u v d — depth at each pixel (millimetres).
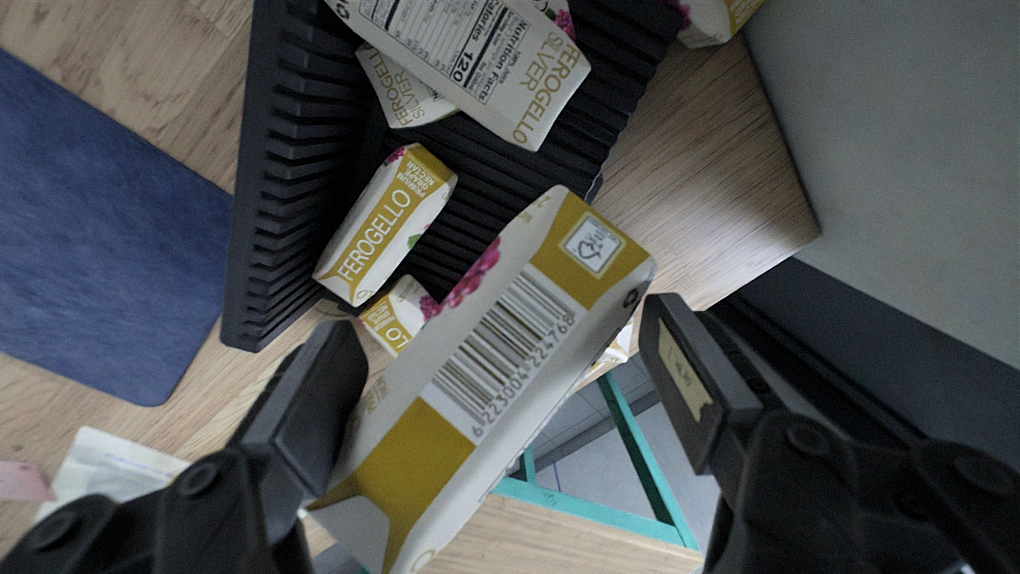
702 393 66
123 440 353
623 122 213
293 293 227
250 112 152
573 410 1758
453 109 185
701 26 189
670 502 641
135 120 224
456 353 82
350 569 2338
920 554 51
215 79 216
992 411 486
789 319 985
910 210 209
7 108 214
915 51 153
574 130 222
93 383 315
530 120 143
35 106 214
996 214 169
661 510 634
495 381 81
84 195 240
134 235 255
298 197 187
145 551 54
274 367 323
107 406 332
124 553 54
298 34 140
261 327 206
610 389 883
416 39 132
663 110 242
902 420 781
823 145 234
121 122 224
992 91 139
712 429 64
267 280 190
